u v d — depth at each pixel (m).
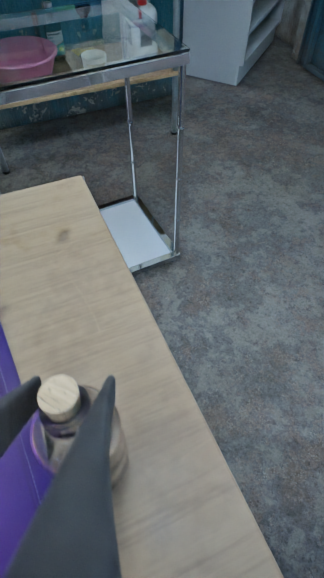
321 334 1.332
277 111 2.249
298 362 1.267
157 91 2.318
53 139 2.062
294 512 1.006
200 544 0.204
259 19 2.316
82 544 0.062
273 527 0.986
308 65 2.521
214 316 1.375
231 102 2.312
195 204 1.747
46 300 0.299
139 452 0.231
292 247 1.585
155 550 0.202
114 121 2.177
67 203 0.369
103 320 0.288
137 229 1.609
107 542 0.064
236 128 2.137
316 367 1.256
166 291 1.443
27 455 0.228
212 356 1.278
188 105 2.289
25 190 0.381
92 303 0.298
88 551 0.061
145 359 0.269
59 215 0.359
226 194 1.791
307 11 2.455
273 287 1.457
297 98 2.342
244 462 1.079
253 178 1.865
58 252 0.330
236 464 1.075
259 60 2.661
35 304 0.297
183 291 1.443
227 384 1.218
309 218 1.692
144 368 0.264
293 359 1.273
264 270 1.508
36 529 0.067
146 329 0.284
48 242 0.338
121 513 0.212
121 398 0.251
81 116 2.207
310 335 1.329
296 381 1.226
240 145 2.036
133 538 0.205
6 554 0.199
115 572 0.059
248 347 1.300
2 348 0.271
